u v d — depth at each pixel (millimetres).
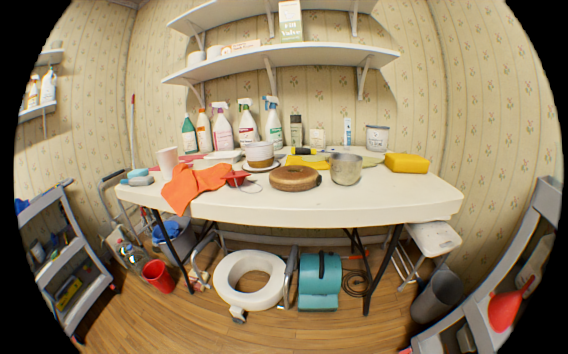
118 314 269
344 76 700
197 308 565
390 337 352
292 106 792
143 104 872
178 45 695
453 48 377
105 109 667
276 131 715
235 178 344
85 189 520
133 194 342
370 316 507
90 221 529
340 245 1056
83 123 456
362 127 780
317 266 652
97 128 619
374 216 260
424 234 549
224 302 640
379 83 681
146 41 664
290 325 532
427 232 555
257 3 488
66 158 319
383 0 451
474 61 266
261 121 839
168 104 856
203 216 311
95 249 507
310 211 271
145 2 453
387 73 651
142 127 944
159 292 581
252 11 556
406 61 596
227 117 851
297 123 723
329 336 451
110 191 799
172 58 732
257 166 468
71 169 376
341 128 799
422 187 302
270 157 473
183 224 1064
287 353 381
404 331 350
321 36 633
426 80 607
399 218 256
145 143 992
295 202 294
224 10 495
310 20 600
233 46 524
